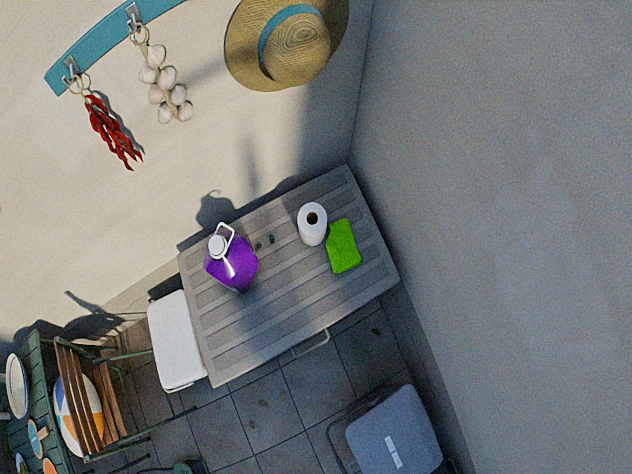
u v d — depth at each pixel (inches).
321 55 21.70
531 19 9.73
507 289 20.77
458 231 25.82
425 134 25.42
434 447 37.66
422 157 27.49
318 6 20.26
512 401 23.14
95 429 27.69
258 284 39.18
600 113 7.90
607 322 10.31
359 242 41.24
